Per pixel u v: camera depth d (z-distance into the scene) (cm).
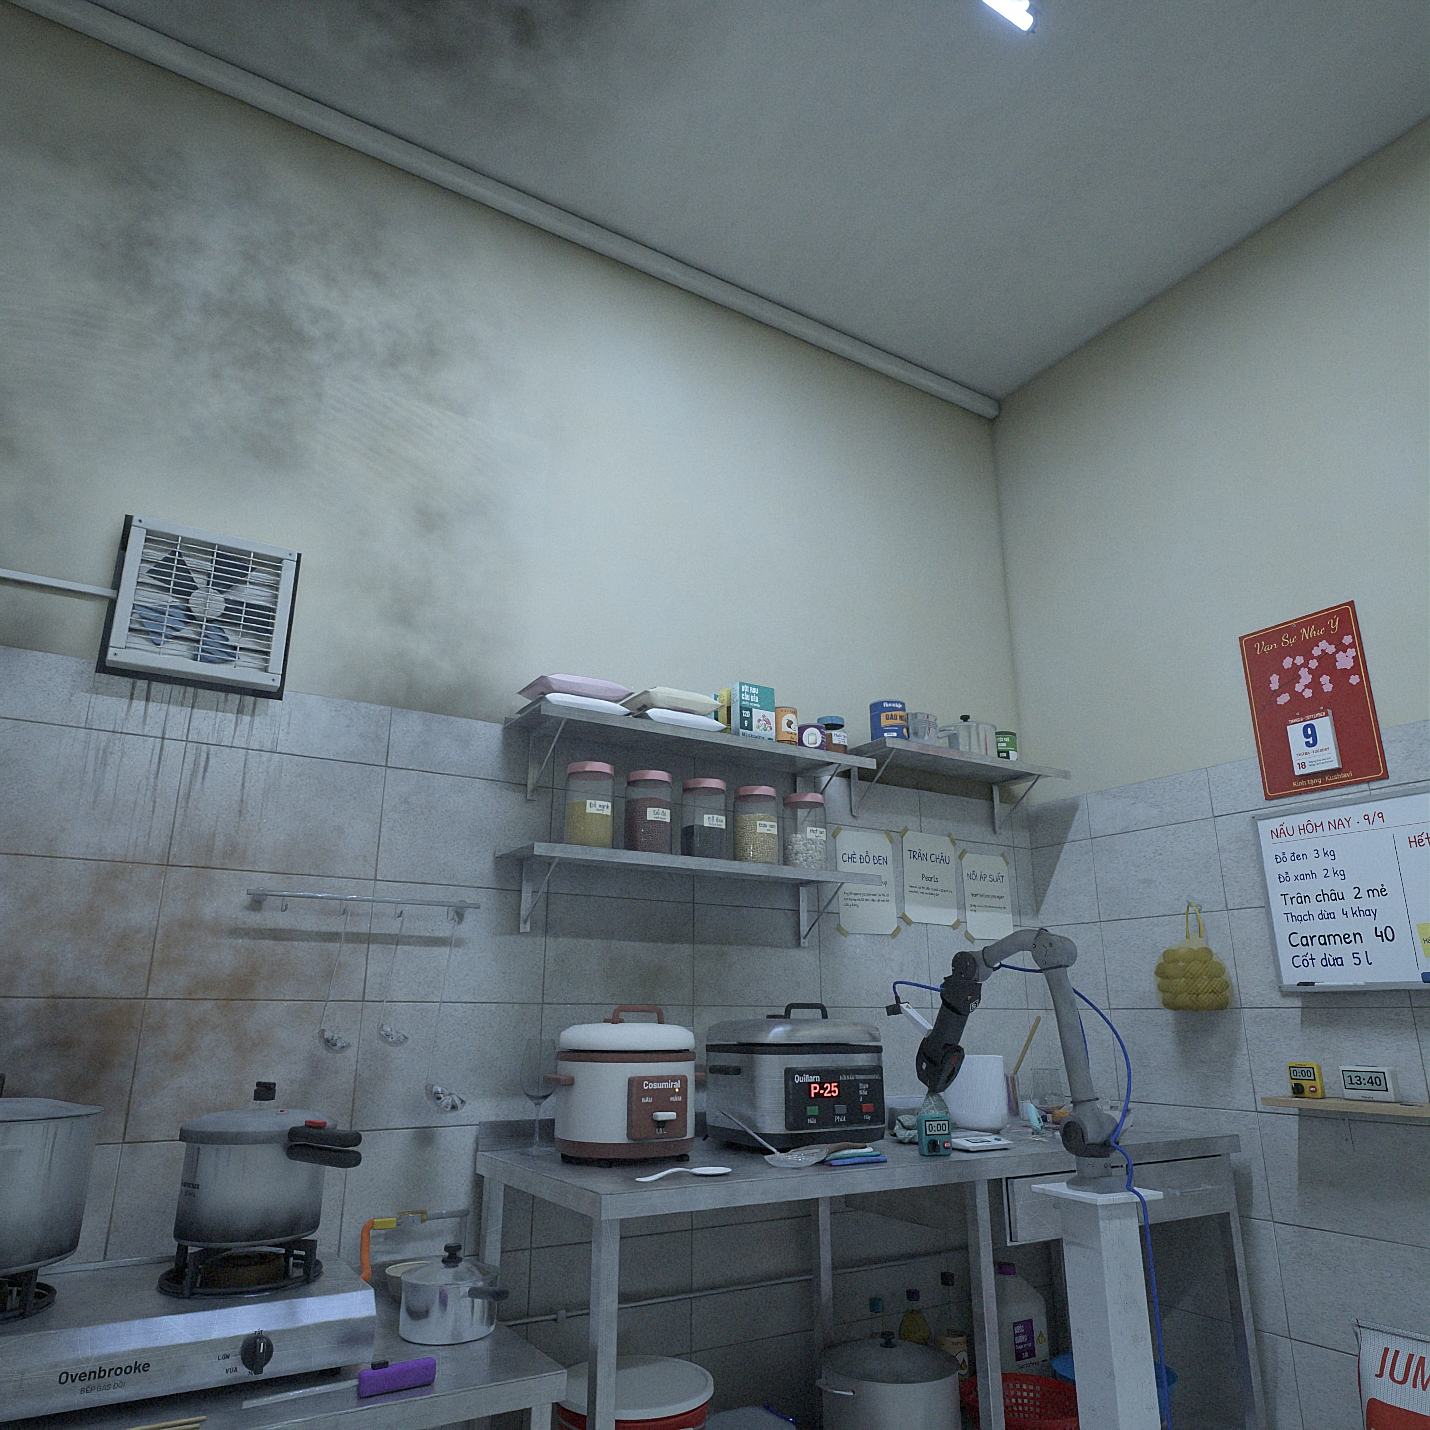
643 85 246.6
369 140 256.1
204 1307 145.7
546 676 226.1
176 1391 138.6
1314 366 270.3
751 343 317.5
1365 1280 227.1
